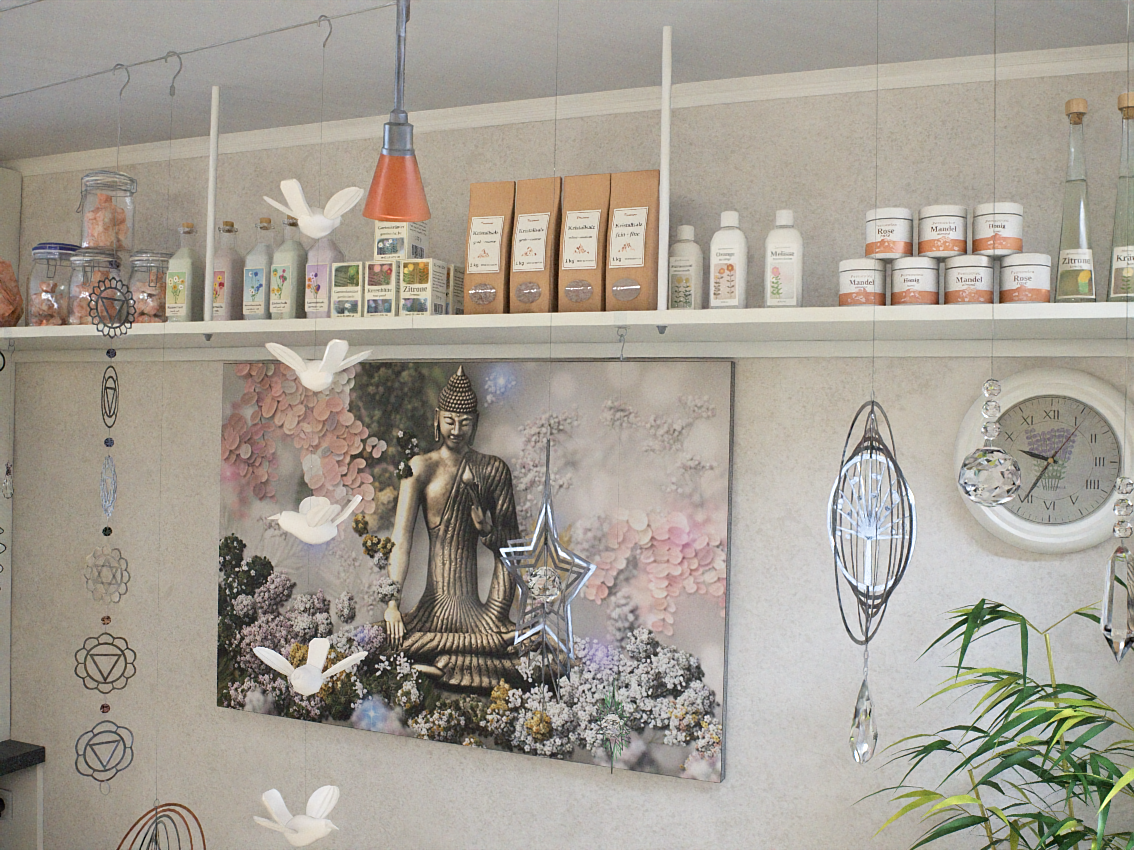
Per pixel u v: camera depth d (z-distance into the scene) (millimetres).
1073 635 1818
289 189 911
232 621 2459
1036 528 1807
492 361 2250
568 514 2142
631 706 2087
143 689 2606
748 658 2035
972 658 1881
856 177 1968
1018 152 1861
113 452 2650
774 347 2003
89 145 2615
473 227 1979
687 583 2047
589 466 2126
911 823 1916
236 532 2457
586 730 2122
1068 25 1709
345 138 2392
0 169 2722
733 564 2049
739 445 2047
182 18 1776
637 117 2133
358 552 2329
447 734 2241
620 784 2130
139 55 1961
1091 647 1807
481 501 2216
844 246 1976
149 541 2602
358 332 2030
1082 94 1821
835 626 1974
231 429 2465
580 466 2134
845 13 1699
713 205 2072
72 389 2707
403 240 2081
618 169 2147
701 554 2037
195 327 2111
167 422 2584
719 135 2069
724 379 2024
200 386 2546
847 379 1971
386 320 1942
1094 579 1807
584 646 2126
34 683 2750
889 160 1946
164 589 2582
